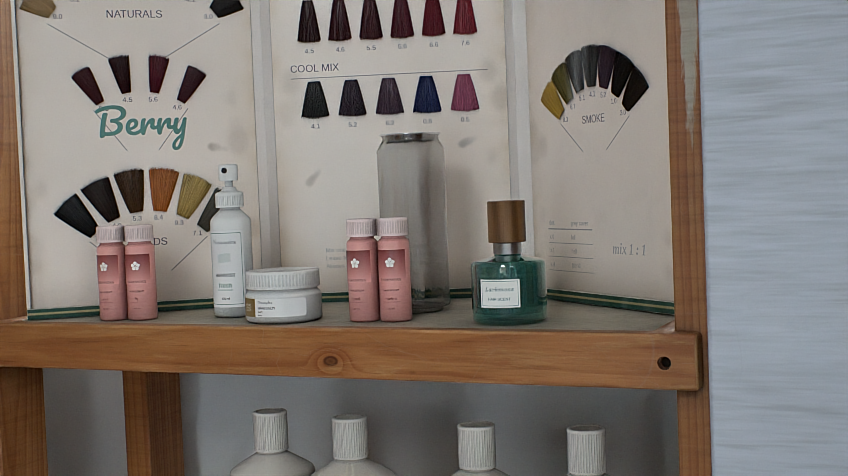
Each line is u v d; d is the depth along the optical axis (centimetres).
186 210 131.5
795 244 76.3
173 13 130.9
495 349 101.9
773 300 77.1
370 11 131.8
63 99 128.0
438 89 131.9
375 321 113.9
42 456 133.1
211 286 132.8
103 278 123.3
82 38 128.3
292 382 153.6
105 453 166.5
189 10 131.3
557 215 125.8
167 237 131.3
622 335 97.3
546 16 125.7
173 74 131.1
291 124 133.6
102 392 166.1
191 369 114.7
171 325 115.7
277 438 121.3
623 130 114.6
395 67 132.2
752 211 77.3
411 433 147.1
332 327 108.9
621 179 115.3
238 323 116.9
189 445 160.7
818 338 76.1
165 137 131.0
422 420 146.4
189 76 131.1
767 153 76.7
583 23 119.6
